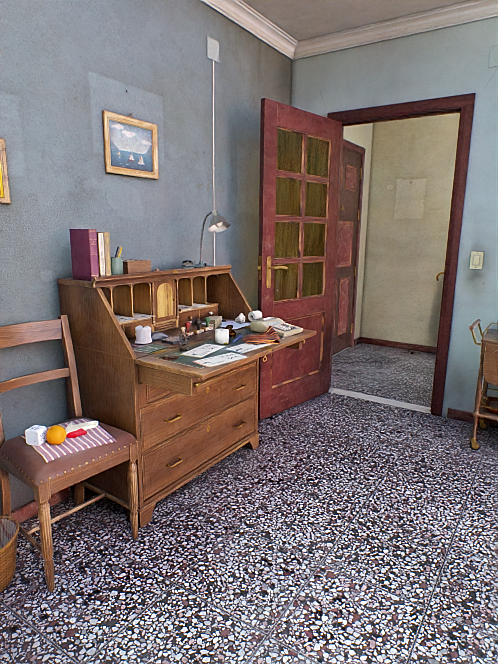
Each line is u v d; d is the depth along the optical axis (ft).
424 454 8.882
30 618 5.032
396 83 10.085
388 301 17.020
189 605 5.233
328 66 10.832
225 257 10.027
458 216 9.819
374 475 8.089
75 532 6.469
